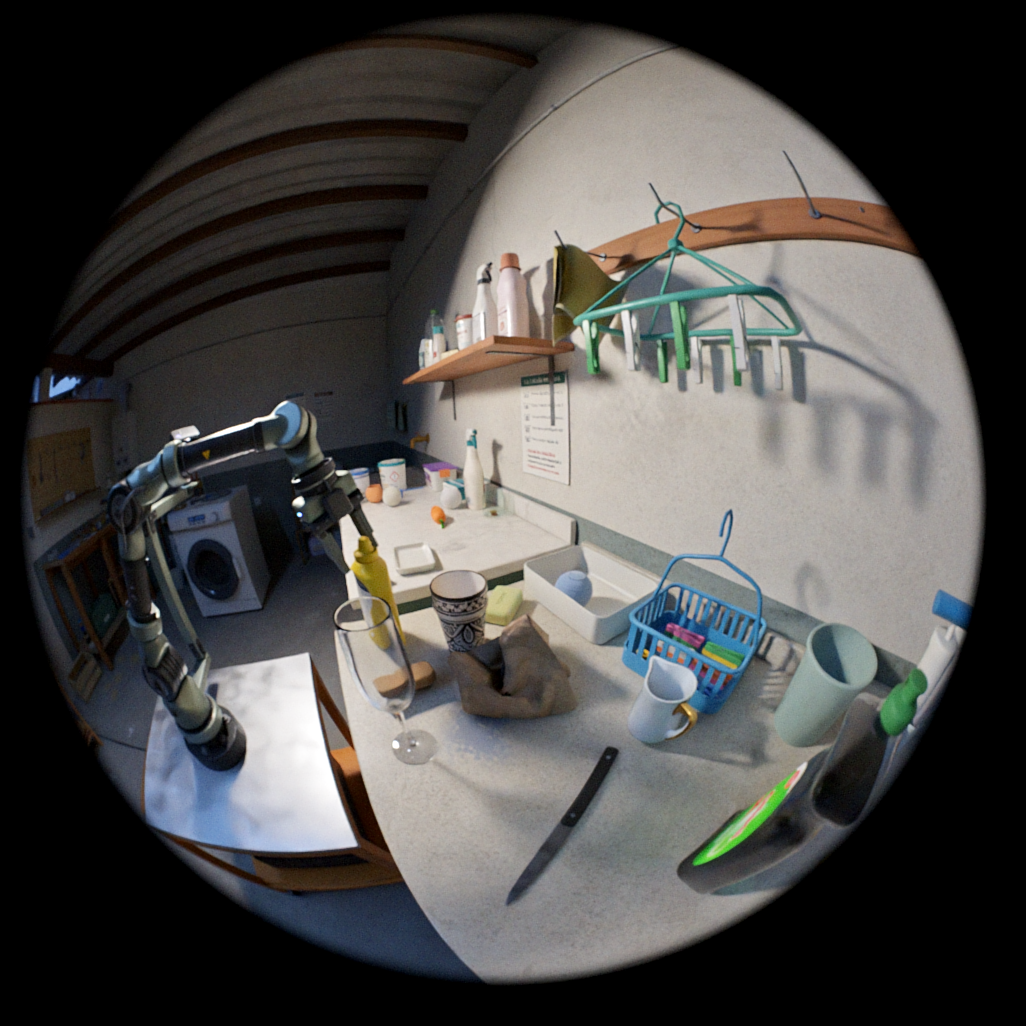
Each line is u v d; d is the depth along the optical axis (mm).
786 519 334
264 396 2320
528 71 308
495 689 381
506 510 1075
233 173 451
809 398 268
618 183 401
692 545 504
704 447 455
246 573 1691
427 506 1153
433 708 366
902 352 95
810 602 291
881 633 155
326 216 1369
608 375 614
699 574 494
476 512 1068
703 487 470
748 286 177
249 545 1844
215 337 1859
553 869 136
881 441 169
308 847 180
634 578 584
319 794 300
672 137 228
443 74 325
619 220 449
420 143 895
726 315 350
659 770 235
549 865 142
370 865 336
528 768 272
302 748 390
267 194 828
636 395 563
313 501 386
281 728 420
